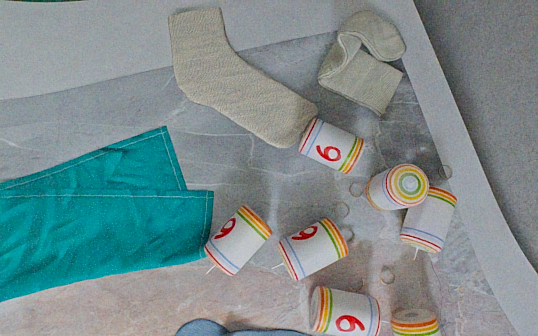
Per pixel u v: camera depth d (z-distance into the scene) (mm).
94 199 398
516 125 492
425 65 458
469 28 585
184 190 404
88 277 368
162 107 431
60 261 376
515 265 398
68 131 419
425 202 367
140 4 467
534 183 470
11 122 420
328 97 441
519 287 393
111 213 394
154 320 371
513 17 506
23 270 375
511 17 509
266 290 382
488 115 544
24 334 366
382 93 433
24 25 453
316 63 452
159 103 432
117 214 395
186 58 439
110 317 370
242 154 419
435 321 338
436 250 355
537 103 464
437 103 445
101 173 407
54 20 457
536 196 469
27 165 408
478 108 567
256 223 350
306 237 353
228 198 406
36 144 414
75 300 373
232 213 402
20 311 371
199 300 377
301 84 444
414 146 428
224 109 423
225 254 341
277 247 367
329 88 438
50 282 366
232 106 425
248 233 347
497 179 530
